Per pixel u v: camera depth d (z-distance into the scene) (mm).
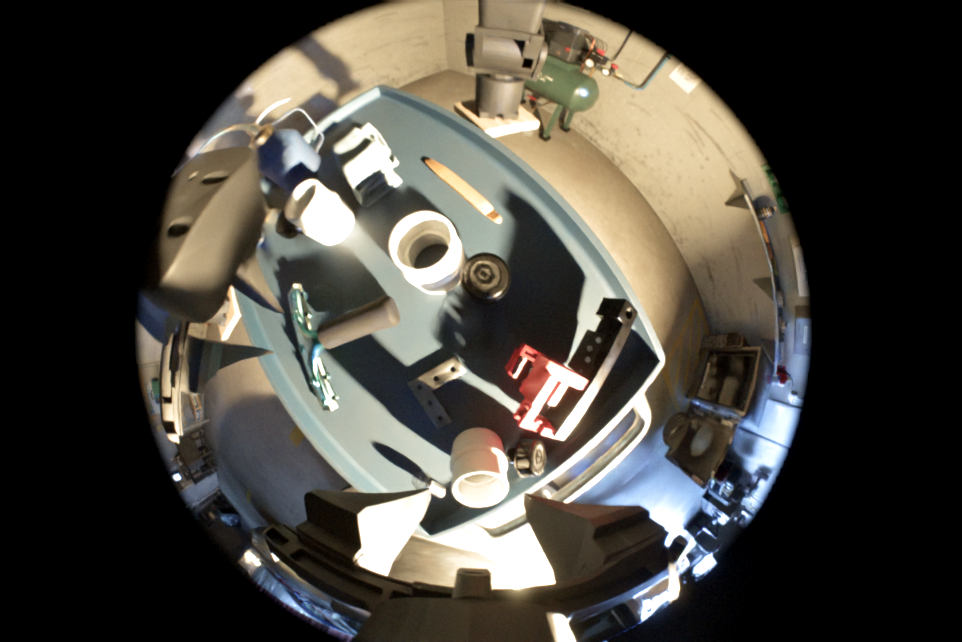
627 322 140
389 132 169
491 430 186
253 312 169
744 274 473
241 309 151
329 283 176
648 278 998
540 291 182
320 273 175
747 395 378
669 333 1019
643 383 167
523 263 180
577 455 168
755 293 411
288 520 1017
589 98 485
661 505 1129
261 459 979
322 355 179
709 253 731
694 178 486
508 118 156
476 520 168
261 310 173
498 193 177
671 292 1008
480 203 173
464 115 161
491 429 186
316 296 176
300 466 990
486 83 105
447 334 181
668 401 1042
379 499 58
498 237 179
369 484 177
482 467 129
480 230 178
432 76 877
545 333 184
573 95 499
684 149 395
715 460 445
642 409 176
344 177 170
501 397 185
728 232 470
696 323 1028
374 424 183
